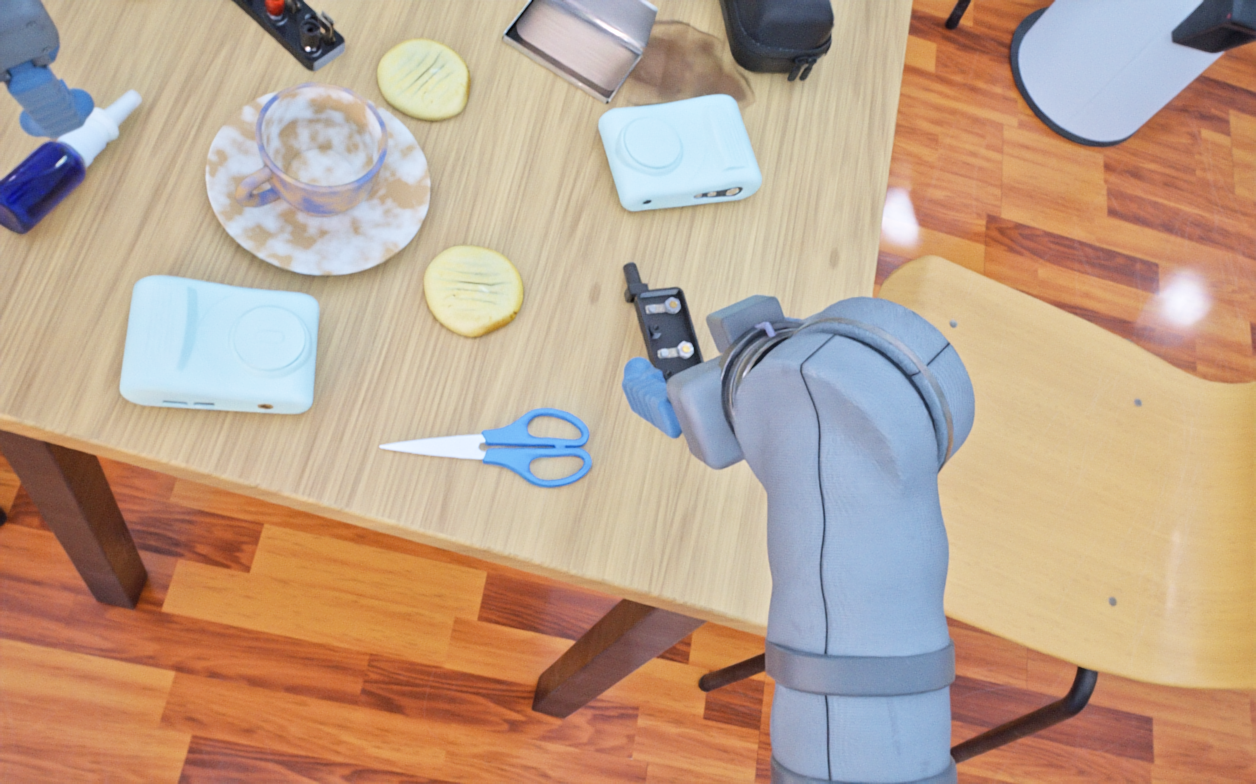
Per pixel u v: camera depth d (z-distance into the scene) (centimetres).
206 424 76.2
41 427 73.5
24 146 80.0
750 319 59.0
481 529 78.4
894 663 46.3
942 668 47.4
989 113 207.2
